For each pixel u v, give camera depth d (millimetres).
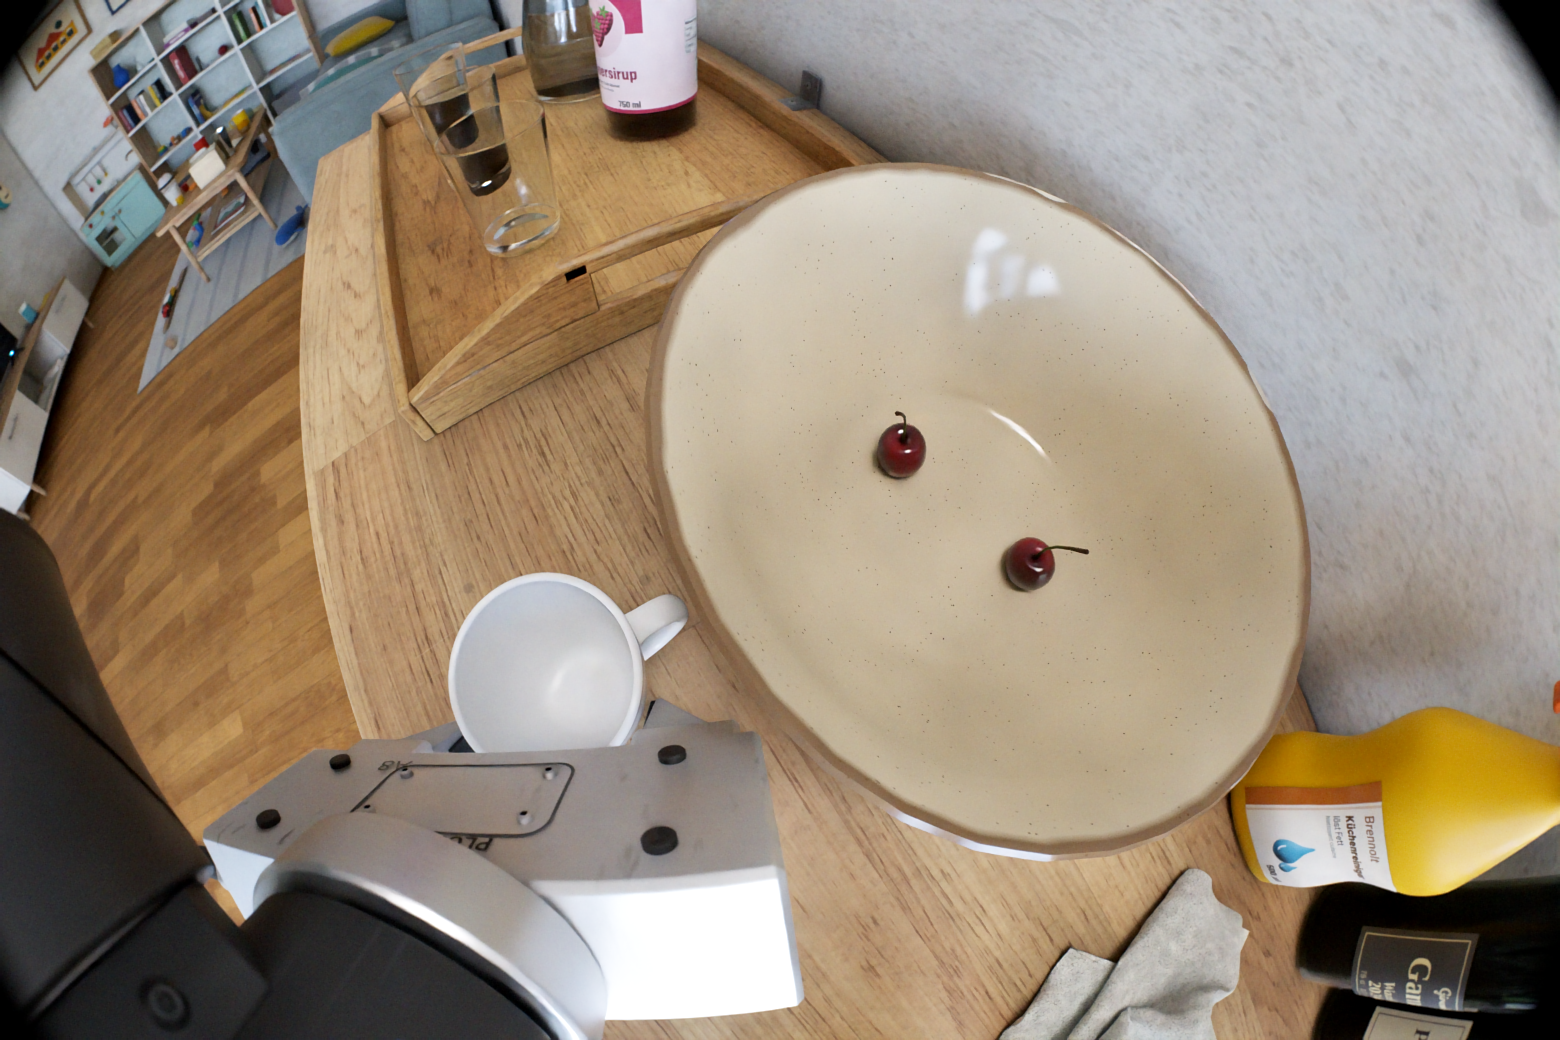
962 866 180
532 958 51
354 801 79
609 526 221
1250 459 161
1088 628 198
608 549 217
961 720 163
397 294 243
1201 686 141
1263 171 132
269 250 1399
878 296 215
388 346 214
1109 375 213
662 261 271
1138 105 167
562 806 85
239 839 57
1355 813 110
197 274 1369
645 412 127
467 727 136
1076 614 207
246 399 1139
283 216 1489
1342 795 120
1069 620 207
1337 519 170
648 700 197
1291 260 143
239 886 56
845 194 179
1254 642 135
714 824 78
